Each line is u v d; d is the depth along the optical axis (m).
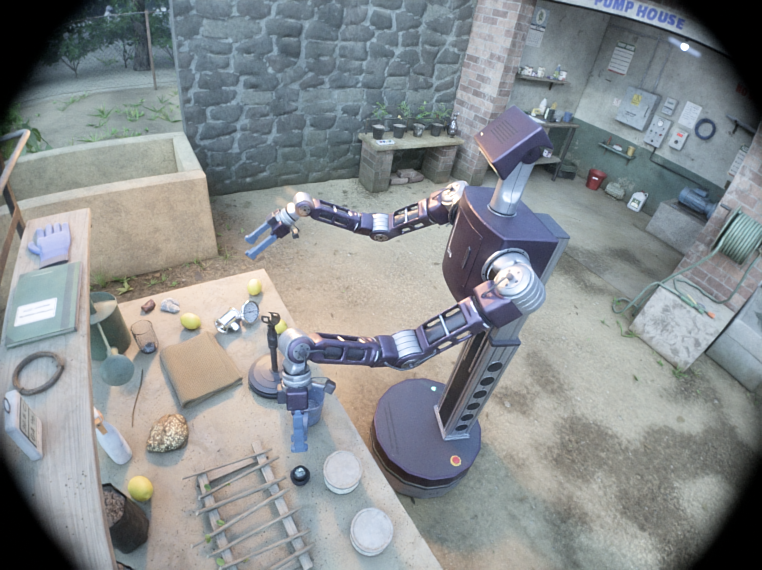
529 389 2.259
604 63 4.818
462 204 1.029
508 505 1.692
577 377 2.389
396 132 3.893
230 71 2.924
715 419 2.235
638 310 3.086
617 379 2.422
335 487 0.865
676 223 4.117
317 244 3.149
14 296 0.697
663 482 1.848
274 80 3.154
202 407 1.024
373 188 4.029
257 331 1.274
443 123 4.509
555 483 1.801
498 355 1.282
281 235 1.241
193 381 1.061
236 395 1.073
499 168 0.801
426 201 1.238
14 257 1.959
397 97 3.938
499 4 3.478
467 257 0.984
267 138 3.462
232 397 1.066
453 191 1.151
